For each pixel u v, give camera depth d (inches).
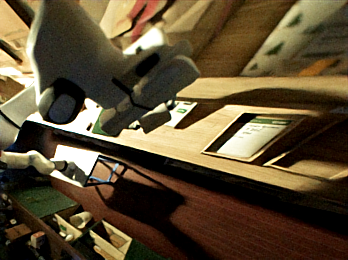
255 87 8.48
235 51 8.67
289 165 14.72
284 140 14.71
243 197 38.95
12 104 12.46
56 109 9.35
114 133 14.17
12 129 13.54
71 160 39.63
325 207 25.40
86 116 29.01
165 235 53.78
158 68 8.13
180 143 20.20
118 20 8.80
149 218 56.30
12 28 18.98
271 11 7.65
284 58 6.92
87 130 29.17
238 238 41.23
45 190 79.02
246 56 8.45
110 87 8.22
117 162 52.43
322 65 6.66
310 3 4.94
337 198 13.50
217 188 41.91
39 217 51.02
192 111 18.72
